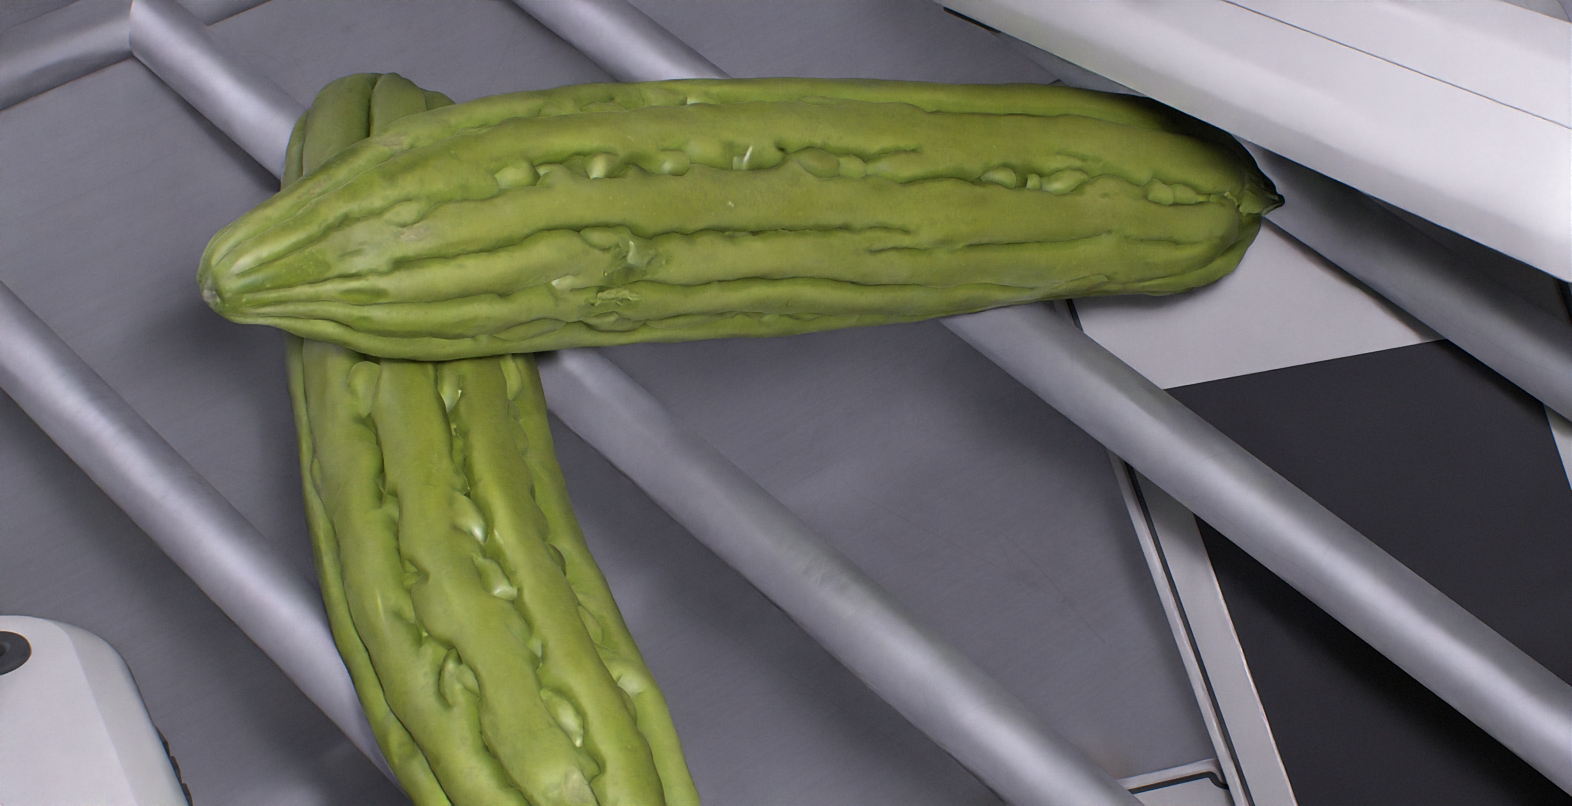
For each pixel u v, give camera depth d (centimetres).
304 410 42.9
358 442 40.9
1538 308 49.2
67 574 60.5
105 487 45.0
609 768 36.6
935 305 45.9
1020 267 46.2
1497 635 43.7
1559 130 32.6
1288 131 37.1
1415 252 50.0
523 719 36.8
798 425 74.1
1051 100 47.0
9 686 37.3
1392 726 58.3
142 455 44.8
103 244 57.0
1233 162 48.6
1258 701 60.1
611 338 42.6
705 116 42.7
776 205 42.9
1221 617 59.8
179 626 63.3
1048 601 73.6
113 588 61.5
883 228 44.4
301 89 58.4
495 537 39.2
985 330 48.5
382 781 68.4
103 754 36.0
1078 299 59.1
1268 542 45.3
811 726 70.2
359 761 68.6
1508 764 56.9
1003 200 45.6
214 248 37.9
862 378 75.0
